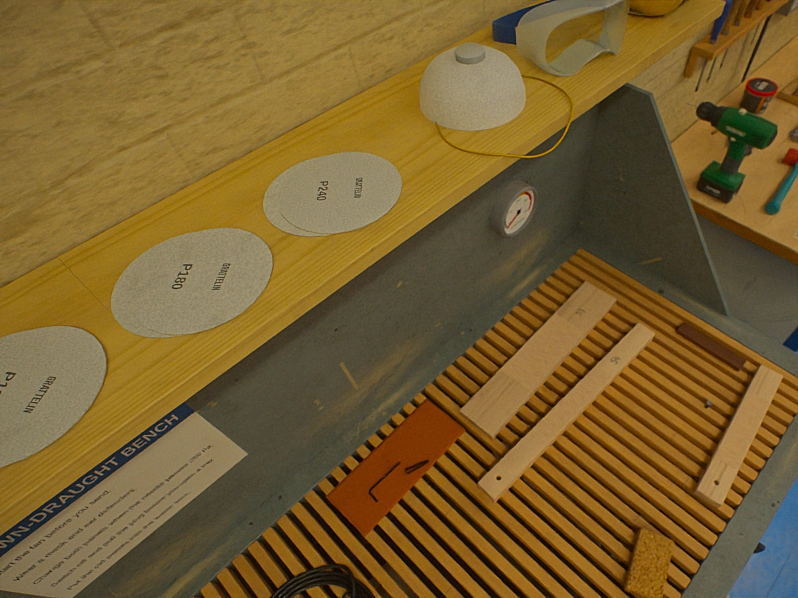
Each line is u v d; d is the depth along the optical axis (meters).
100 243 0.458
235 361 0.402
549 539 0.890
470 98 0.522
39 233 0.437
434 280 0.939
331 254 0.444
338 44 0.545
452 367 1.095
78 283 0.431
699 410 1.028
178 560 0.835
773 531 1.736
